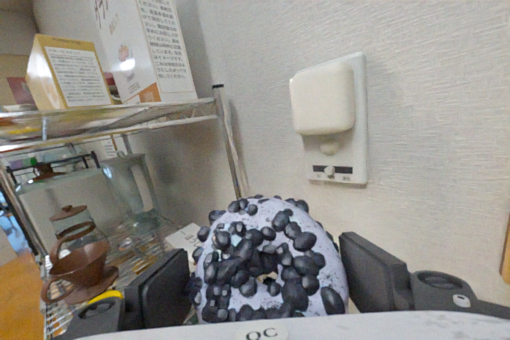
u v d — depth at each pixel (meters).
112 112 0.259
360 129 0.220
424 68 0.184
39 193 0.669
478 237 0.195
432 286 0.054
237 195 0.368
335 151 0.241
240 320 0.074
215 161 0.461
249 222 0.101
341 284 0.083
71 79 0.212
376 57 0.205
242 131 0.371
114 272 0.459
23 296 1.978
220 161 0.447
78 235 0.493
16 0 1.342
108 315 0.056
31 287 2.090
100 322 0.053
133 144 0.827
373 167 0.239
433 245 0.222
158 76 0.277
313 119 0.218
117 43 0.321
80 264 0.447
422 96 0.191
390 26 0.191
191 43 0.392
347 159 0.239
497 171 0.173
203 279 0.088
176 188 0.663
